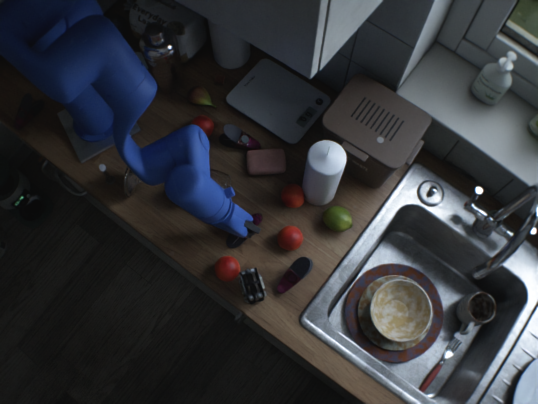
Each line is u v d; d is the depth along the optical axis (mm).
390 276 1262
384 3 868
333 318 1264
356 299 1258
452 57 1095
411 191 1165
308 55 628
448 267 1287
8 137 2053
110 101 749
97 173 1206
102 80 710
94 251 2101
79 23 667
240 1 618
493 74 975
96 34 664
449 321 1250
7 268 2093
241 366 1957
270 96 1226
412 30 881
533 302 1084
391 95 1040
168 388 1942
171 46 1079
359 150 1011
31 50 653
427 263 1292
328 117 1030
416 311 1225
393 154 1003
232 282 1124
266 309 1106
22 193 2029
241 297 1115
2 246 2074
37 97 1274
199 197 840
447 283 1276
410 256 1299
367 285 1268
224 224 962
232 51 1197
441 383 1209
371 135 1016
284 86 1232
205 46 1294
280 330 1093
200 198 844
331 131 1022
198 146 855
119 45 694
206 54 1287
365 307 1247
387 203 1157
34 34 676
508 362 1056
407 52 944
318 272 1124
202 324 2006
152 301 2036
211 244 1149
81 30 659
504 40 972
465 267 1236
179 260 1142
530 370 1028
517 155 1025
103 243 2109
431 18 874
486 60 1045
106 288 2057
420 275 1265
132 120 775
